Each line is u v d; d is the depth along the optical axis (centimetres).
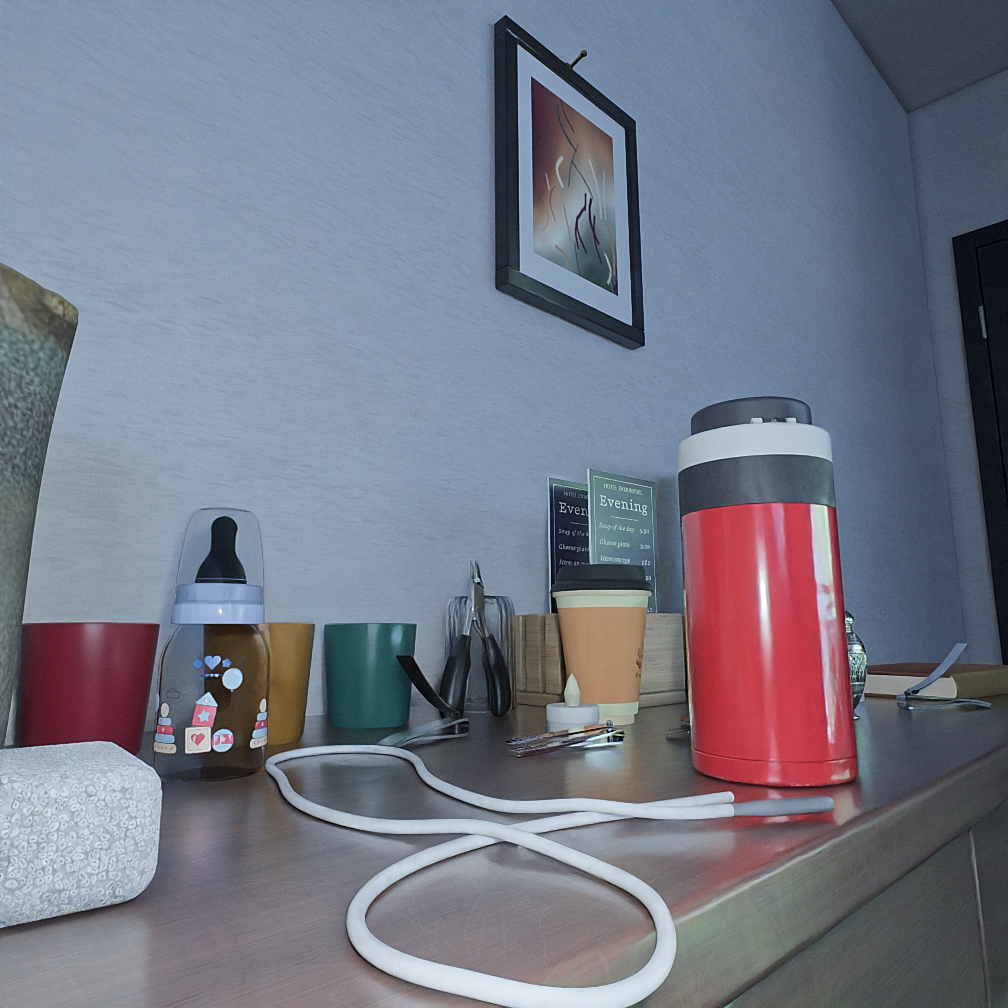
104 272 55.8
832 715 33.7
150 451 56.6
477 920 18.2
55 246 53.6
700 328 121.7
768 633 34.2
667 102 123.5
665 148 121.0
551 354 93.0
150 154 59.5
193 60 63.2
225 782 34.9
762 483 35.3
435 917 18.4
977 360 216.1
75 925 18.1
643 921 18.1
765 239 145.4
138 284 57.5
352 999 14.4
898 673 73.8
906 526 185.5
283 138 68.7
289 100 69.7
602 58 110.6
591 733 44.8
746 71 149.2
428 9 84.9
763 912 21.6
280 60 69.6
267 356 64.7
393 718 59.5
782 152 157.7
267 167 67.1
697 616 36.7
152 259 58.6
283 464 64.5
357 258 73.1
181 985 15.0
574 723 49.4
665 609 104.0
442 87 84.9
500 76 90.8
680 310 117.7
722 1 145.1
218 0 65.7
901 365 200.0
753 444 35.7
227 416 61.4
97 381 54.5
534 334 91.1
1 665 30.8
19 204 52.3
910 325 211.2
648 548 72.5
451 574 76.6
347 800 31.1
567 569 56.5
